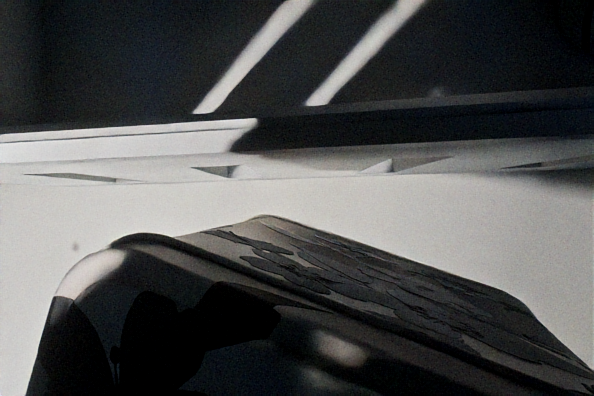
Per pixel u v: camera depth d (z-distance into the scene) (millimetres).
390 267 127
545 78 261
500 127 93
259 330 64
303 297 72
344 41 289
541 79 261
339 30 291
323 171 213
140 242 79
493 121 93
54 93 329
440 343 65
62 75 330
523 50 265
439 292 110
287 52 296
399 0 286
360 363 59
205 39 310
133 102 314
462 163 183
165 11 320
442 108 95
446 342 72
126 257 72
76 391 70
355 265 115
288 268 90
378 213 275
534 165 227
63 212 320
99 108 319
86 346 71
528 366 72
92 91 323
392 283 106
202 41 310
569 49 260
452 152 134
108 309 70
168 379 66
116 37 325
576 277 248
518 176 262
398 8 285
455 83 271
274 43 299
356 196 279
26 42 315
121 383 68
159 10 321
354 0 292
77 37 332
